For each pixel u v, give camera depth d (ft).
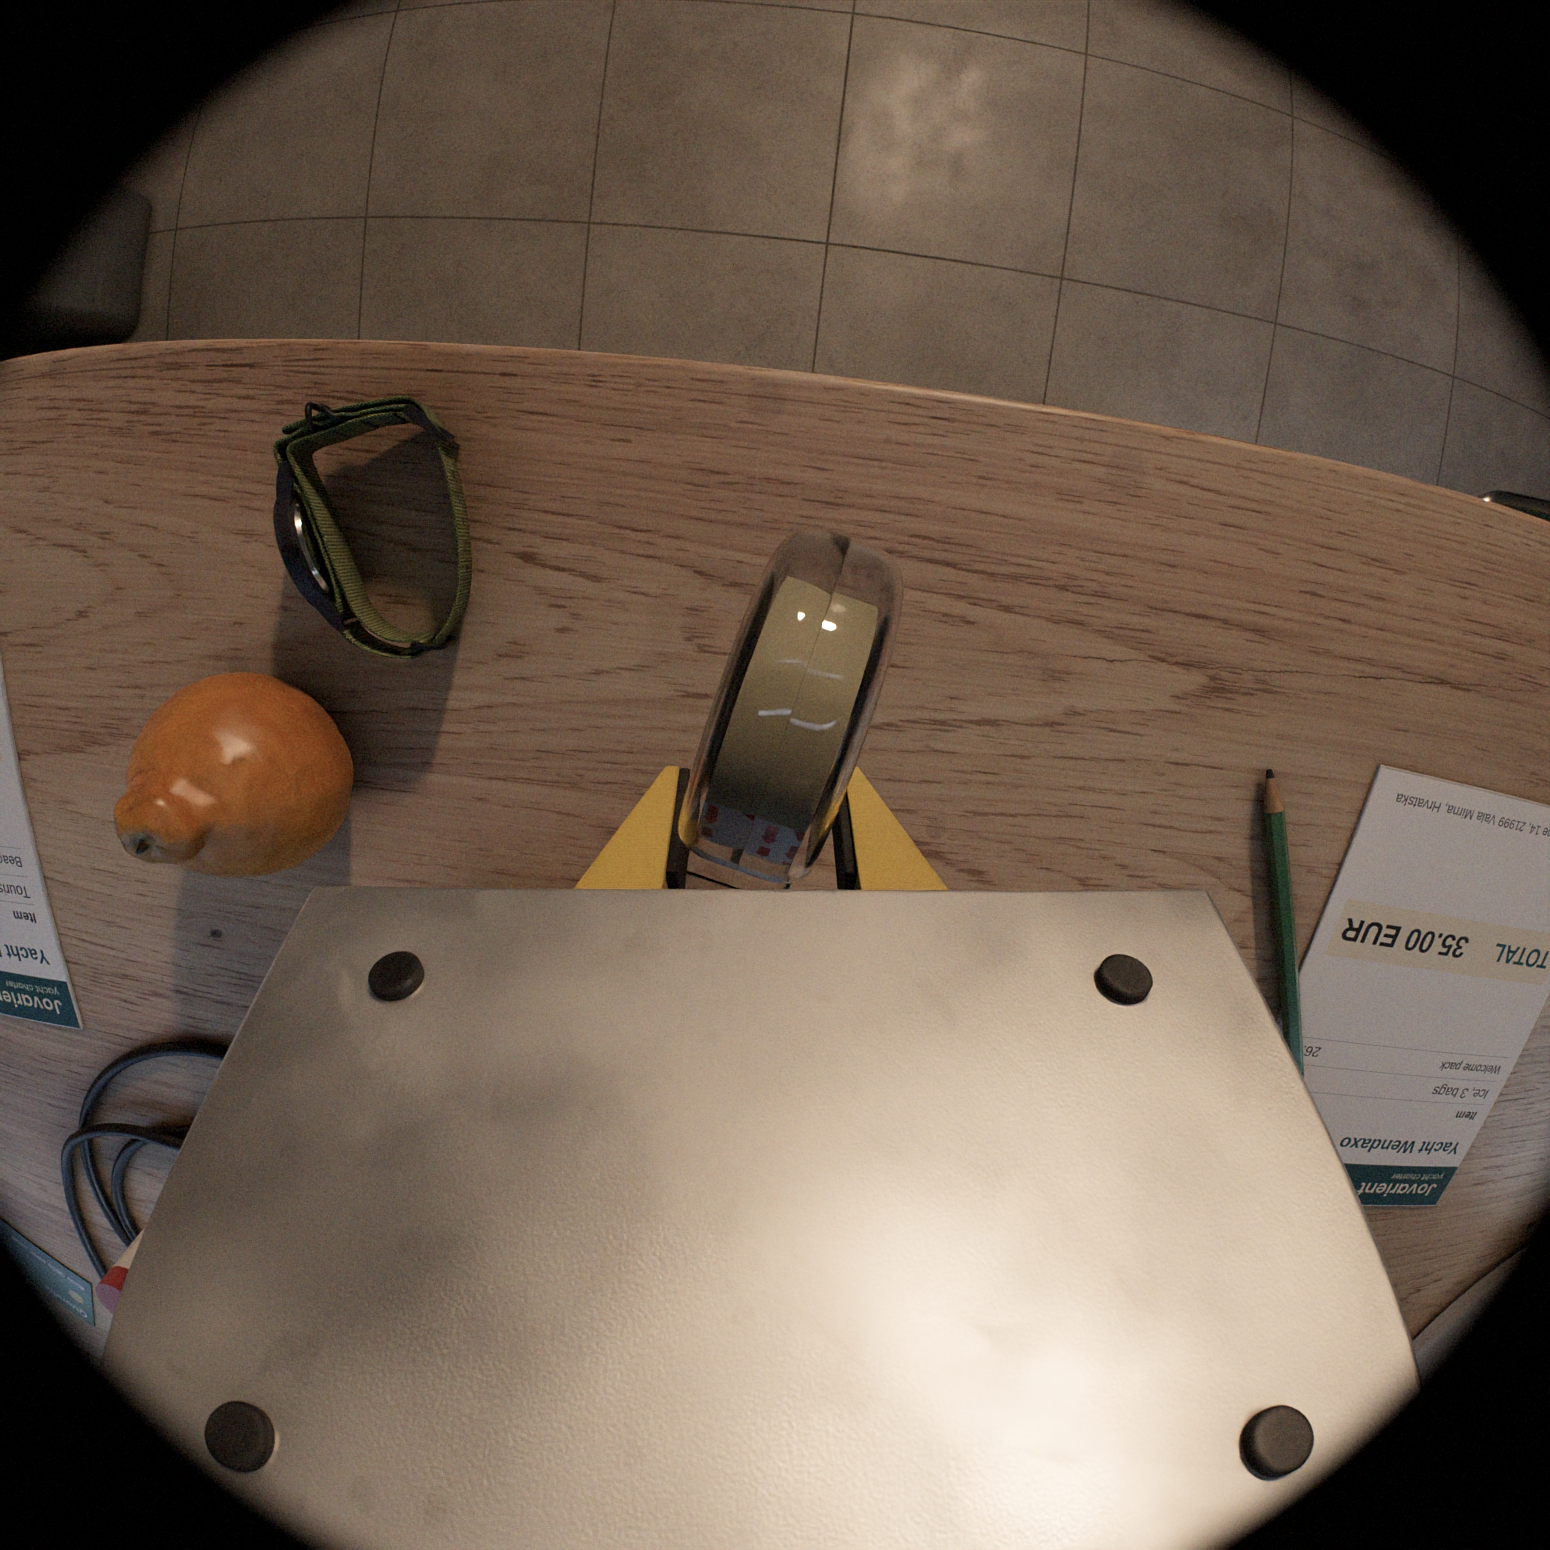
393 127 3.131
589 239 3.288
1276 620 0.857
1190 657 0.871
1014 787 0.919
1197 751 0.903
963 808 0.928
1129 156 3.128
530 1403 0.183
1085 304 3.328
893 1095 0.252
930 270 3.306
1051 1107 0.248
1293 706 0.885
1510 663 0.861
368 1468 0.167
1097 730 0.898
